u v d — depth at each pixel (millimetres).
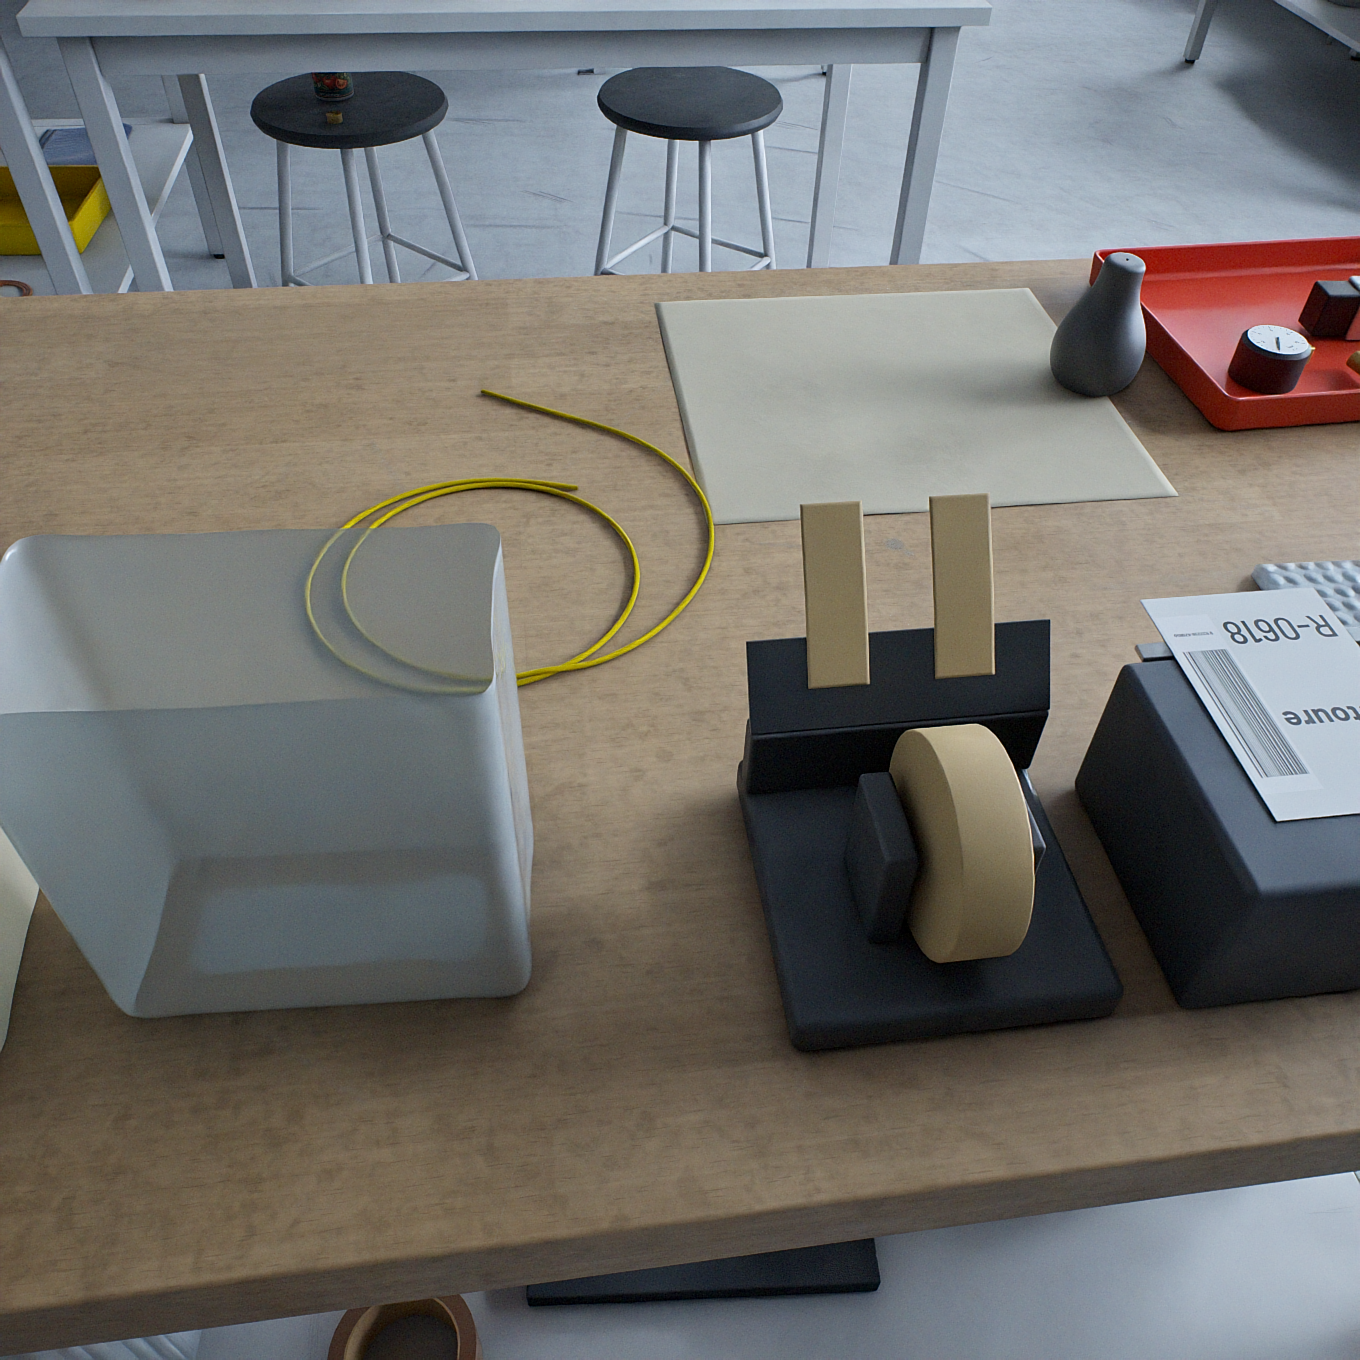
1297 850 384
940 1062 408
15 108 1572
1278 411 692
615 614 569
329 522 614
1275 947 397
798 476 655
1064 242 2841
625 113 2003
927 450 677
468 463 655
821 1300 858
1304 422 703
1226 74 3769
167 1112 387
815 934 420
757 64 1671
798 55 1670
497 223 2825
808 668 439
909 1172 380
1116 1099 400
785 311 791
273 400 695
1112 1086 403
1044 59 3824
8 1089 391
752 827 456
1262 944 394
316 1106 390
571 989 424
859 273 836
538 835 473
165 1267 353
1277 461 680
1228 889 385
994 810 362
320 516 617
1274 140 3366
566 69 3622
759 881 447
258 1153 378
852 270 839
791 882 436
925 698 447
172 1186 370
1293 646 454
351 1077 398
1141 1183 400
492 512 624
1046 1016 410
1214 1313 859
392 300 787
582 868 462
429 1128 386
